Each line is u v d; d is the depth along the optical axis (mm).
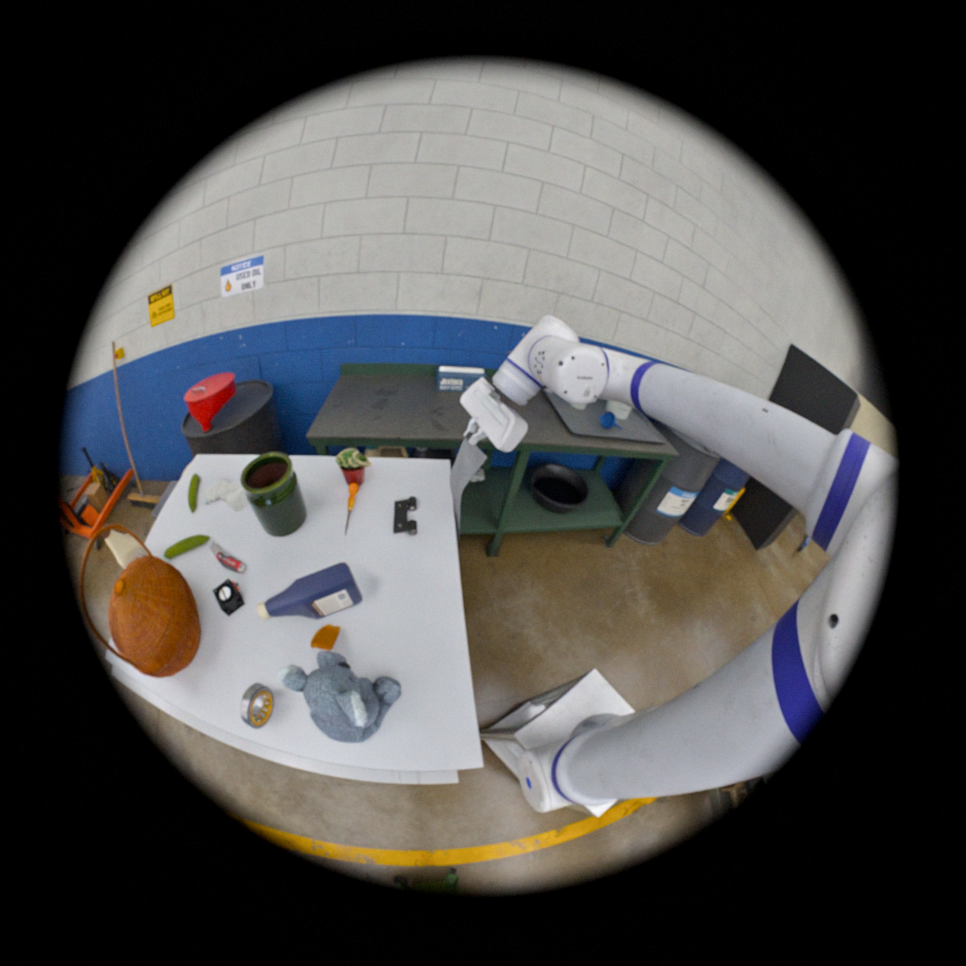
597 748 245
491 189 916
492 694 1157
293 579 592
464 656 542
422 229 1031
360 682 419
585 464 2178
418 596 633
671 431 1569
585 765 238
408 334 1392
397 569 676
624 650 1370
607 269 1232
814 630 65
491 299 1325
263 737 293
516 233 1092
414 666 508
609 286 1301
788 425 185
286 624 505
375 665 492
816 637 60
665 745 141
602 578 1752
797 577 1803
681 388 346
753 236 883
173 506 619
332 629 513
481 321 1400
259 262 920
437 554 728
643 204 930
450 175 843
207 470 773
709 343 1547
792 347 1464
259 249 872
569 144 709
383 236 1021
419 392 1397
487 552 1800
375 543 720
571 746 305
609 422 1423
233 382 999
